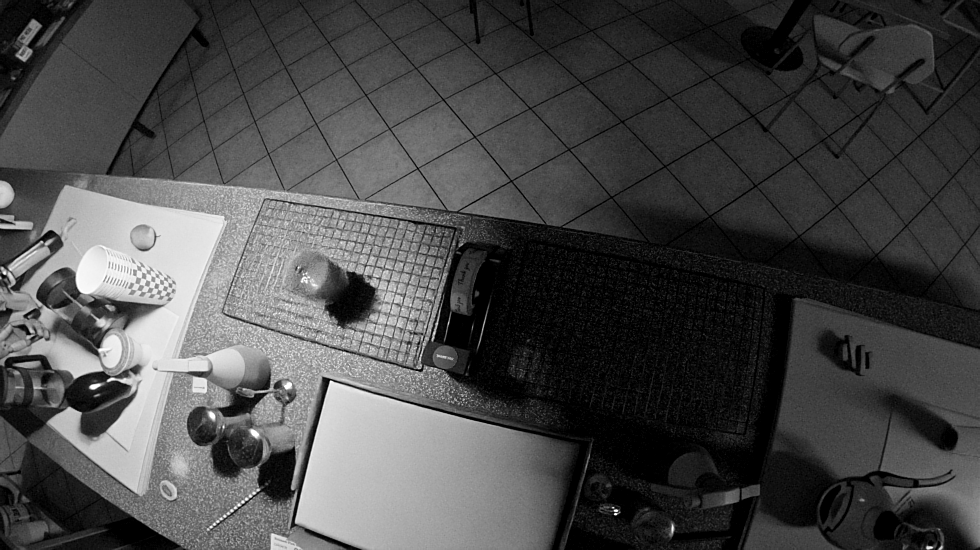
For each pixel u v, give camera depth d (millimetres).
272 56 2127
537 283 672
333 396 611
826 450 523
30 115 1288
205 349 710
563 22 1929
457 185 1720
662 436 583
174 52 1987
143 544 915
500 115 1796
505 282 678
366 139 1846
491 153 1745
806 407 547
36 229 890
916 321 566
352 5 2169
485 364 646
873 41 965
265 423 658
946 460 475
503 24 1967
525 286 673
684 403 593
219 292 739
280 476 629
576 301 657
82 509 1502
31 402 605
